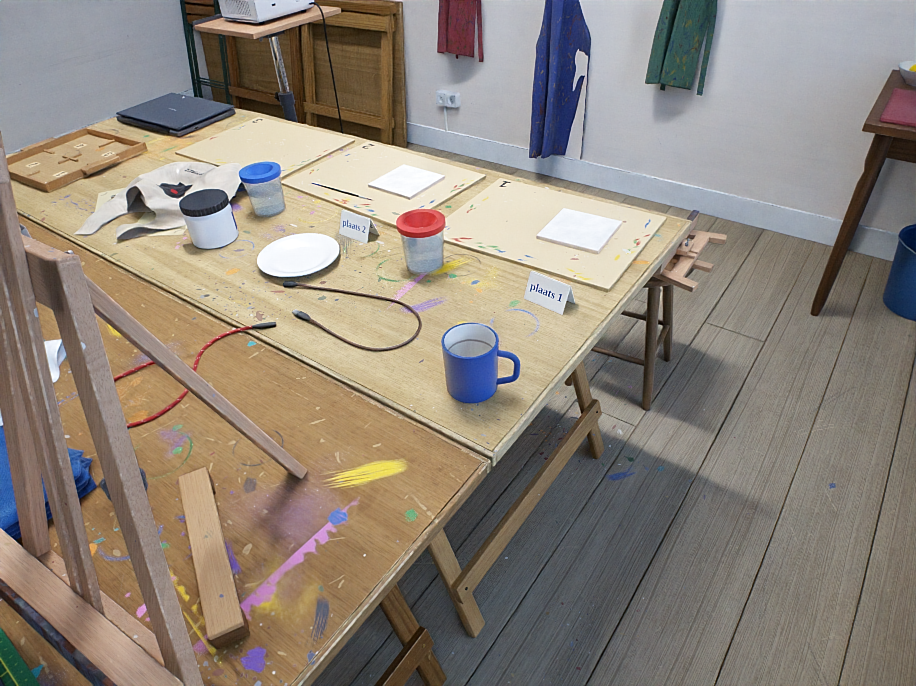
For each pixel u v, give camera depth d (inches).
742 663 50.61
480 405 34.65
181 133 69.69
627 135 110.20
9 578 22.56
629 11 98.27
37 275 16.50
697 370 78.18
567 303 41.66
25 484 22.57
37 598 21.94
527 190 54.31
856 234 95.97
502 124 124.59
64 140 69.97
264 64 152.77
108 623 21.37
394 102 134.28
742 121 97.42
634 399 74.80
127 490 18.14
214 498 30.54
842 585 55.29
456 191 54.83
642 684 49.81
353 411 34.77
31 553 24.93
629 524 61.45
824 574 56.21
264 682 23.63
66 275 15.94
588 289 42.80
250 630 25.26
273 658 24.33
